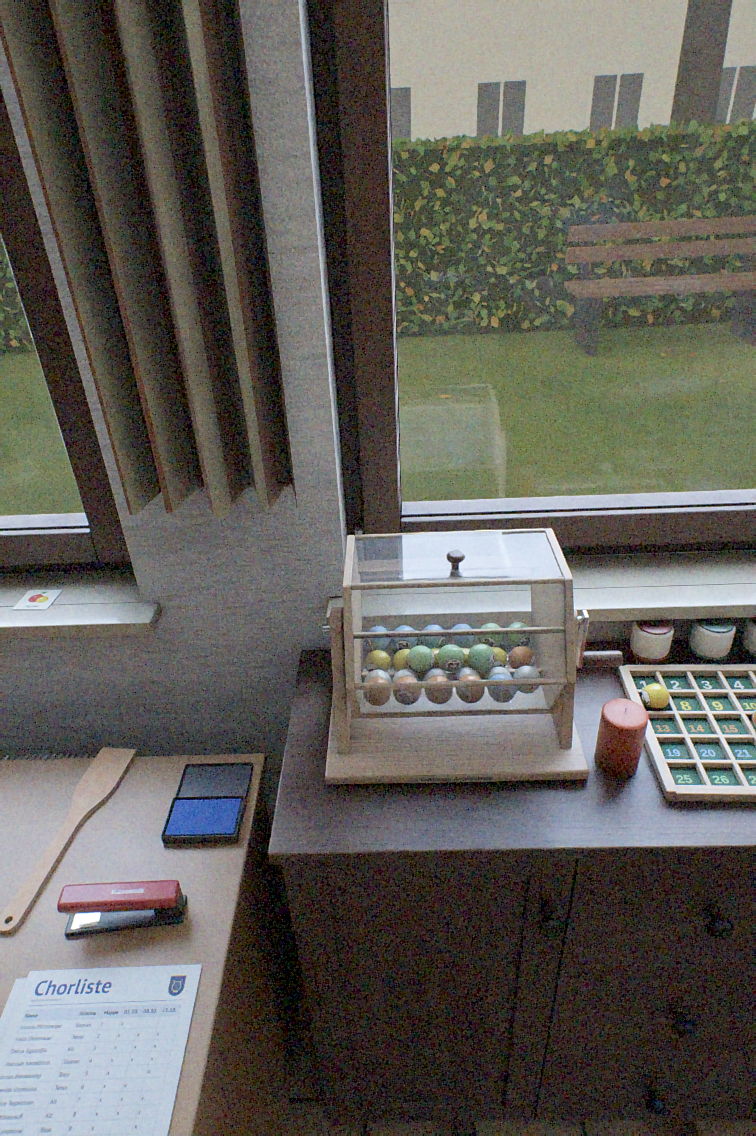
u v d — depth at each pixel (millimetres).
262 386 885
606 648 1162
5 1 666
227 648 1211
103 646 1212
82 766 1139
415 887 922
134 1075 758
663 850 844
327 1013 1079
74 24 684
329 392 969
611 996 1043
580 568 1186
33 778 1123
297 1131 1330
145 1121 723
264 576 1131
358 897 935
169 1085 749
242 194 788
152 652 1217
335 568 1122
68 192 769
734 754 950
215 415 888
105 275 843
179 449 951
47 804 1077
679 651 1147
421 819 890
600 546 1210
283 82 783
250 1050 1020
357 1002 1077
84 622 1116
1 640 1207
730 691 1039
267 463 922
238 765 1121
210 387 869
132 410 920
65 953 878
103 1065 768
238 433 962
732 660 1123
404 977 1038
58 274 892
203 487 1048
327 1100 1235
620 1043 1116
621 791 913
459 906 943
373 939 986
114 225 771
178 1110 731
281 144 814
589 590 1129
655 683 1027
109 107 744
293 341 933
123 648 1213
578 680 1098
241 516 1073
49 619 1128
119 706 1286
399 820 890
